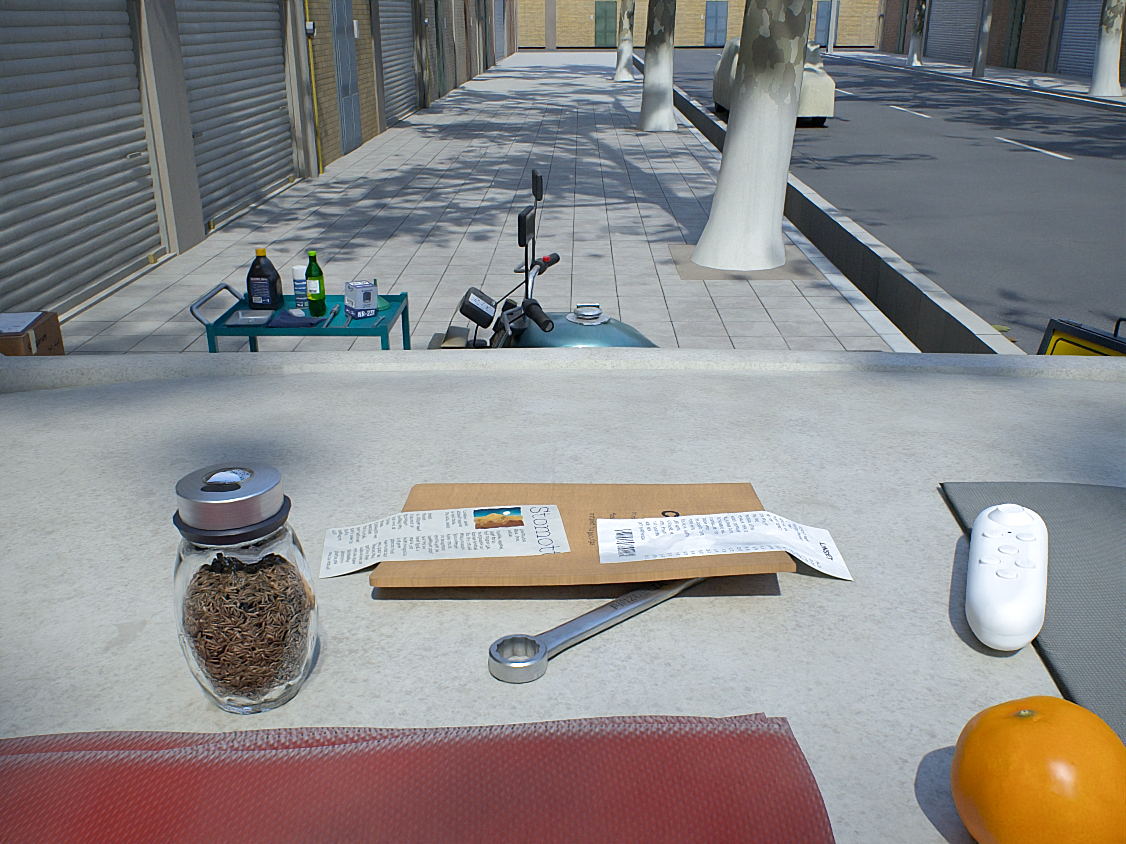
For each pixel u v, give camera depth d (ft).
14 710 1.465
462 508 2.011
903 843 1.219
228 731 1.414
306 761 1.315
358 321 11.979
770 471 2.234
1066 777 1.097
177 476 2.249
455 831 1.202
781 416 2.633
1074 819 1.086
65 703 1.476
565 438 2.434
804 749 1.371
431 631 1.640
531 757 1.317
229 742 1.359
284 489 2.167
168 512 2.073
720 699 1.469
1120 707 1.430
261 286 12.297
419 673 1.532
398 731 1.378
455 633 1.634
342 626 1.658
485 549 1.865
